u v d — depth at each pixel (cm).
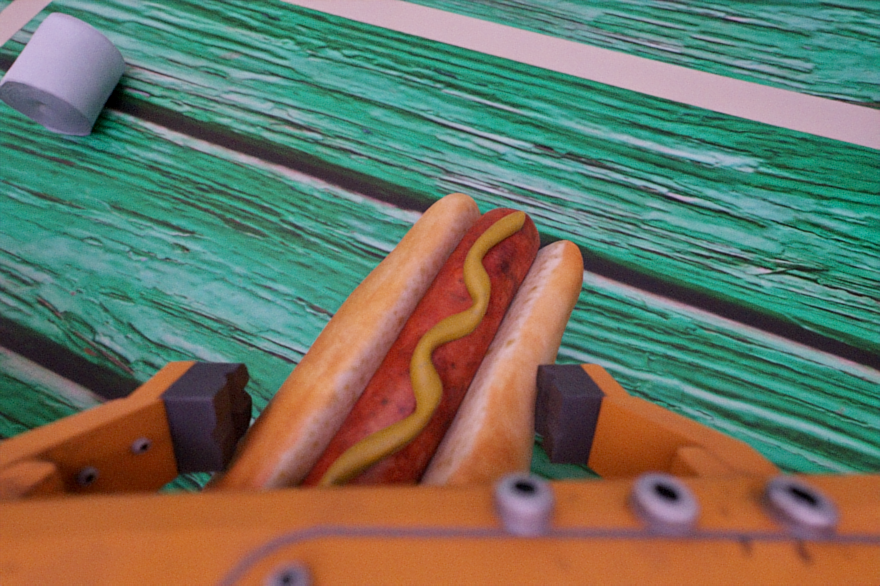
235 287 18.9
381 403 8.7
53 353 18.2
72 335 18.5
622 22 23.6
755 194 19.0
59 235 20.5
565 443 8.6
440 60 23.4
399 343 9.9
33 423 17.2
